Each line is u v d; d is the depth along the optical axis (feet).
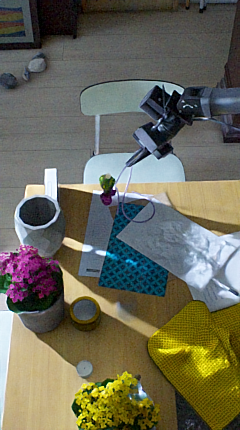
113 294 4.704
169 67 10.431
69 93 10.014
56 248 4.741
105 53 10.722
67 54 10.721
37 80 10.254
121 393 3.412
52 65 10.519
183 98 4.398
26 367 4.317
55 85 10.157
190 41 10.926
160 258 4.901
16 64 10.558
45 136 9.350
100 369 4.300
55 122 9.555
